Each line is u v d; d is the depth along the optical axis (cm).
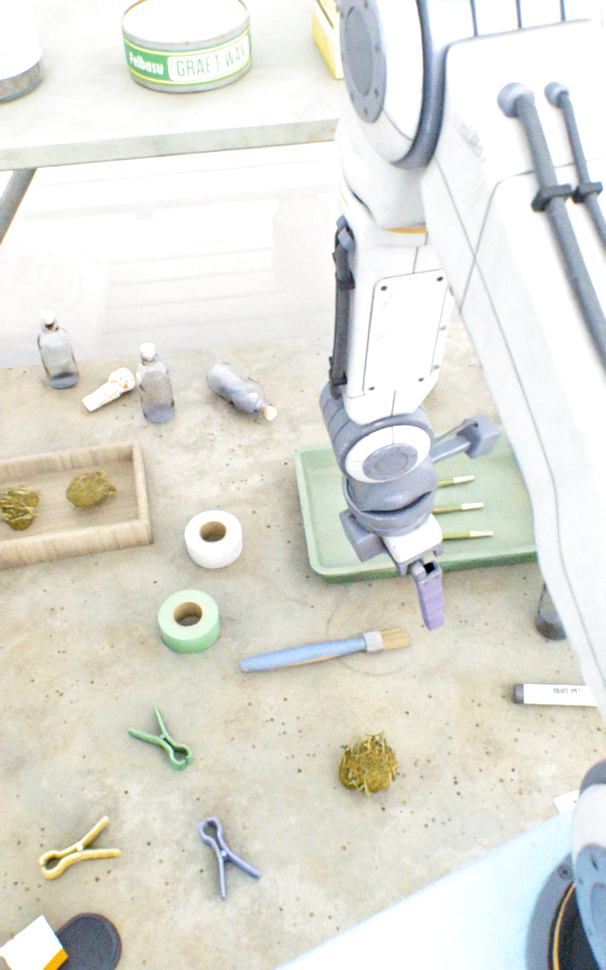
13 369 123.1
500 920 40.9
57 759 86.0
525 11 34.3
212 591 98.0
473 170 34.0
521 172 32.7
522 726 86.4
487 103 33.3
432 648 92.3
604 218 31.9
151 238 123.4
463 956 40.0
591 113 33.6
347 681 90.2
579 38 34.4
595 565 30.3
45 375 122.1
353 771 81.7
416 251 49.2
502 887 41.8
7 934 75.9
